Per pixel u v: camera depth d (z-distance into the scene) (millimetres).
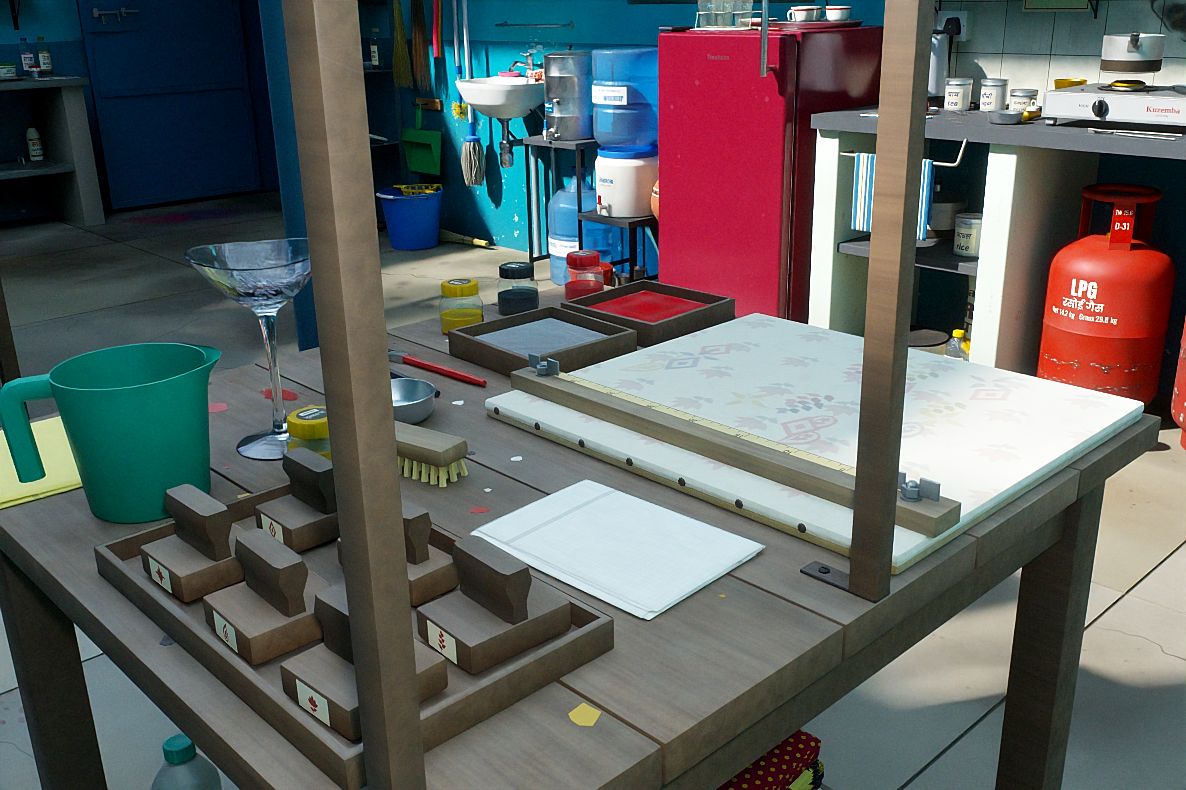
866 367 692
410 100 5663
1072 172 3159
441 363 1230
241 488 936
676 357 1173
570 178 4941
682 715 626
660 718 624
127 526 867
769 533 831
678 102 3606
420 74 5408
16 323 4319
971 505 828
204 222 6173
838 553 800
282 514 812
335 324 409
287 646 676
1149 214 2981
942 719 1876
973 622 2157
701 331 1259
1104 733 1832
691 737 619
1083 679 1974
